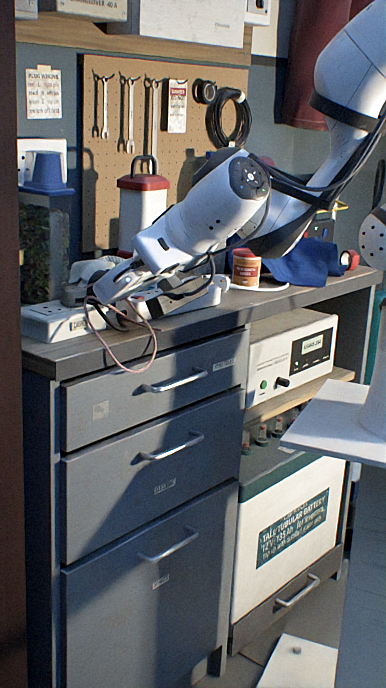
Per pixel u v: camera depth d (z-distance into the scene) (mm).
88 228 1682
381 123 1053
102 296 1160
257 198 1071
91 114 1615
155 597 1446
